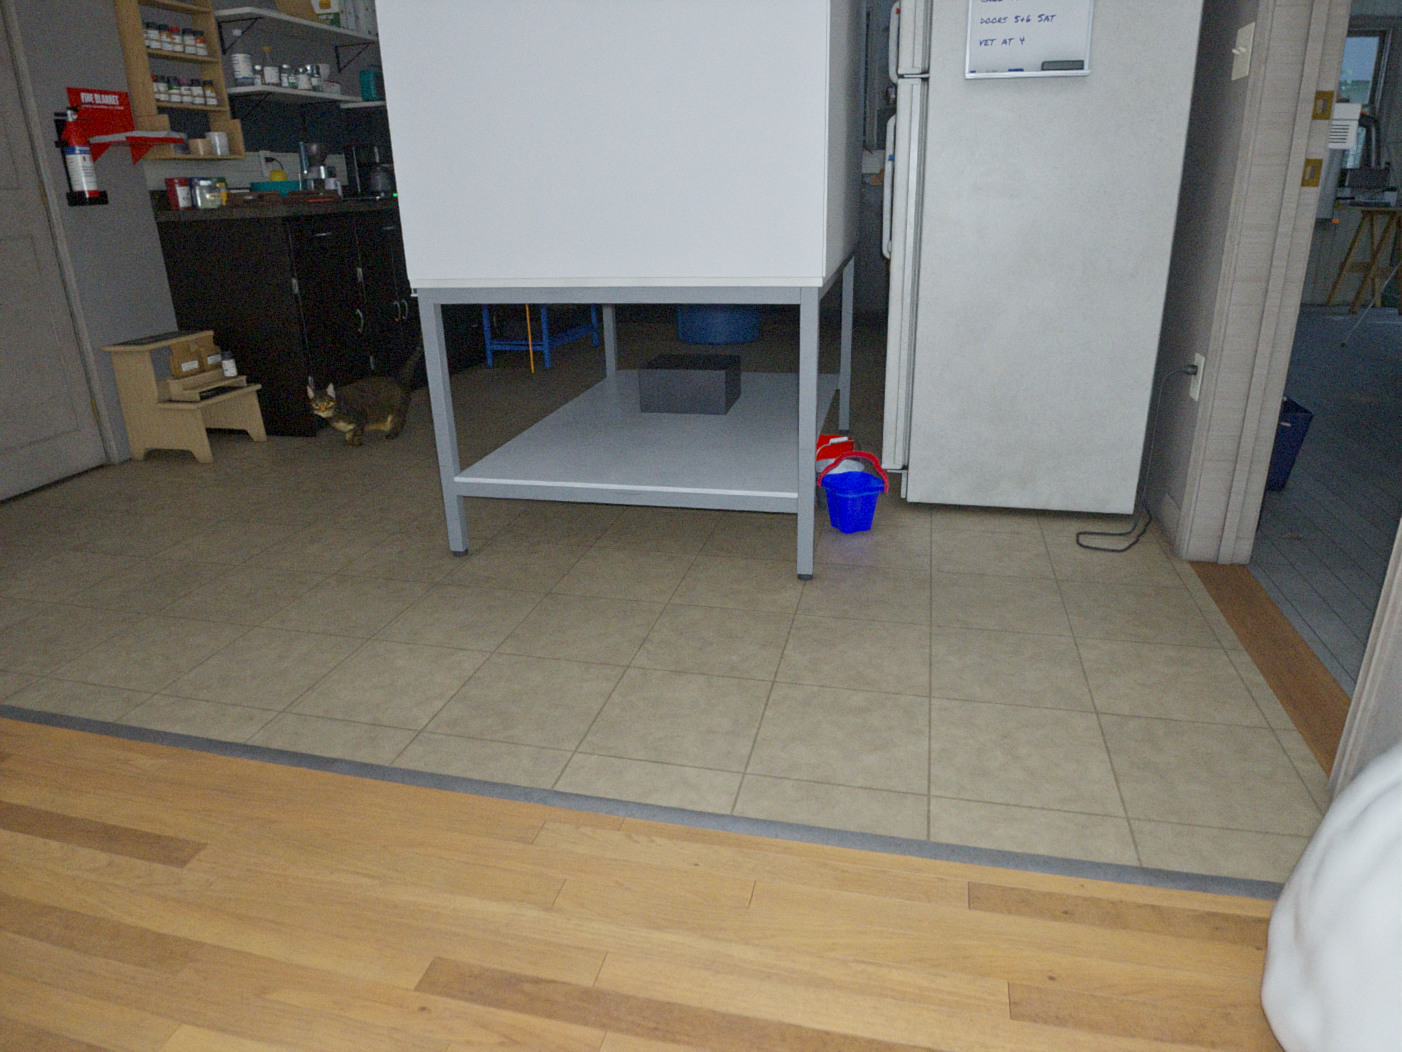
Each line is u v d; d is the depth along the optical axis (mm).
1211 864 1269
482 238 2082
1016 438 2552
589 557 2405
